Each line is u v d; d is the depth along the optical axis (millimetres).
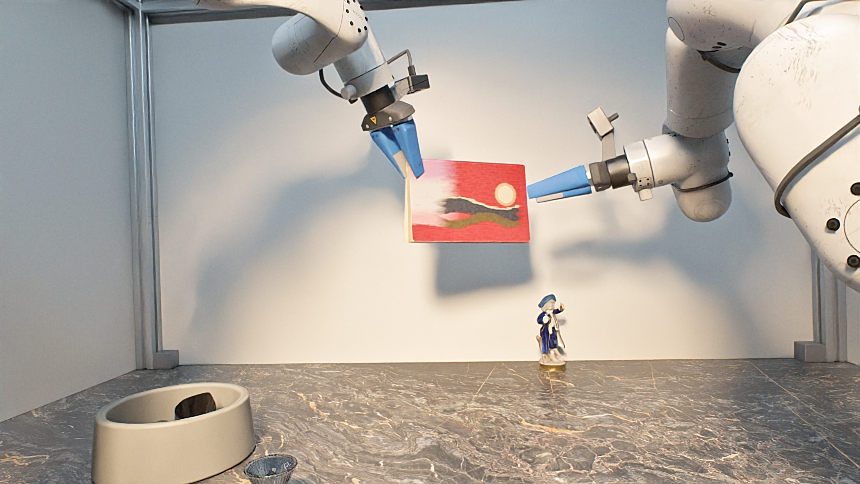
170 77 1151
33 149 873
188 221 1151
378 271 1118
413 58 1107
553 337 1007
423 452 635
